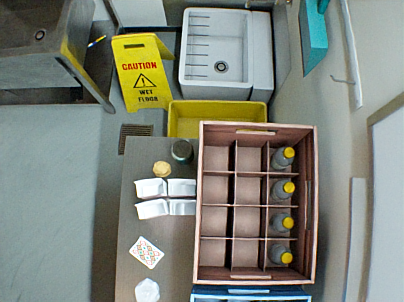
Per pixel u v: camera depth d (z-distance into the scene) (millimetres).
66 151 2058
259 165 1077
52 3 1629
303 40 977
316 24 836
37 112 2119
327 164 892
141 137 1129
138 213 987
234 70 2046
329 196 859
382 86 561
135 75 1741
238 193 1066
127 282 1051
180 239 1065
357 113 689
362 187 584
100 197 1996
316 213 790
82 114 2092
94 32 1970
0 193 2042
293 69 1327
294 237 970
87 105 1914
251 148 1087
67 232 1972
